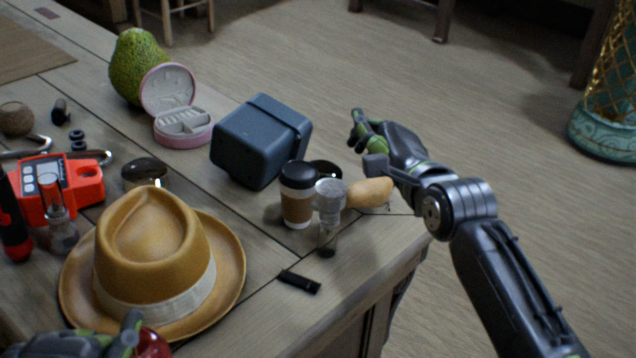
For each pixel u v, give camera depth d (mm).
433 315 1878
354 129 799
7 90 1305
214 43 3470
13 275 867
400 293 1142
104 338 505
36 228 950
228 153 1031
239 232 965
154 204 866
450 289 1973
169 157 1127
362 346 1113
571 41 3746
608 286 2018
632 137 2533
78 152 1100
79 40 1532
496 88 3173
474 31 3806
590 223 2288
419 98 3042
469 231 589
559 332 526
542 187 2464
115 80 1225
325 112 2882
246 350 779
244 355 772
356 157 2579
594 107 2635
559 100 3095
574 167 2595
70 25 1607
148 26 3626
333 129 2758
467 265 595
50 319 805
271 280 884
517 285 554
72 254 887
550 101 3082
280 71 3217
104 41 1535
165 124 1162
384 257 933
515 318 533
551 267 2080
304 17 3864
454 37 3711
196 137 1145
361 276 897
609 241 2207
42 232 943
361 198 953
